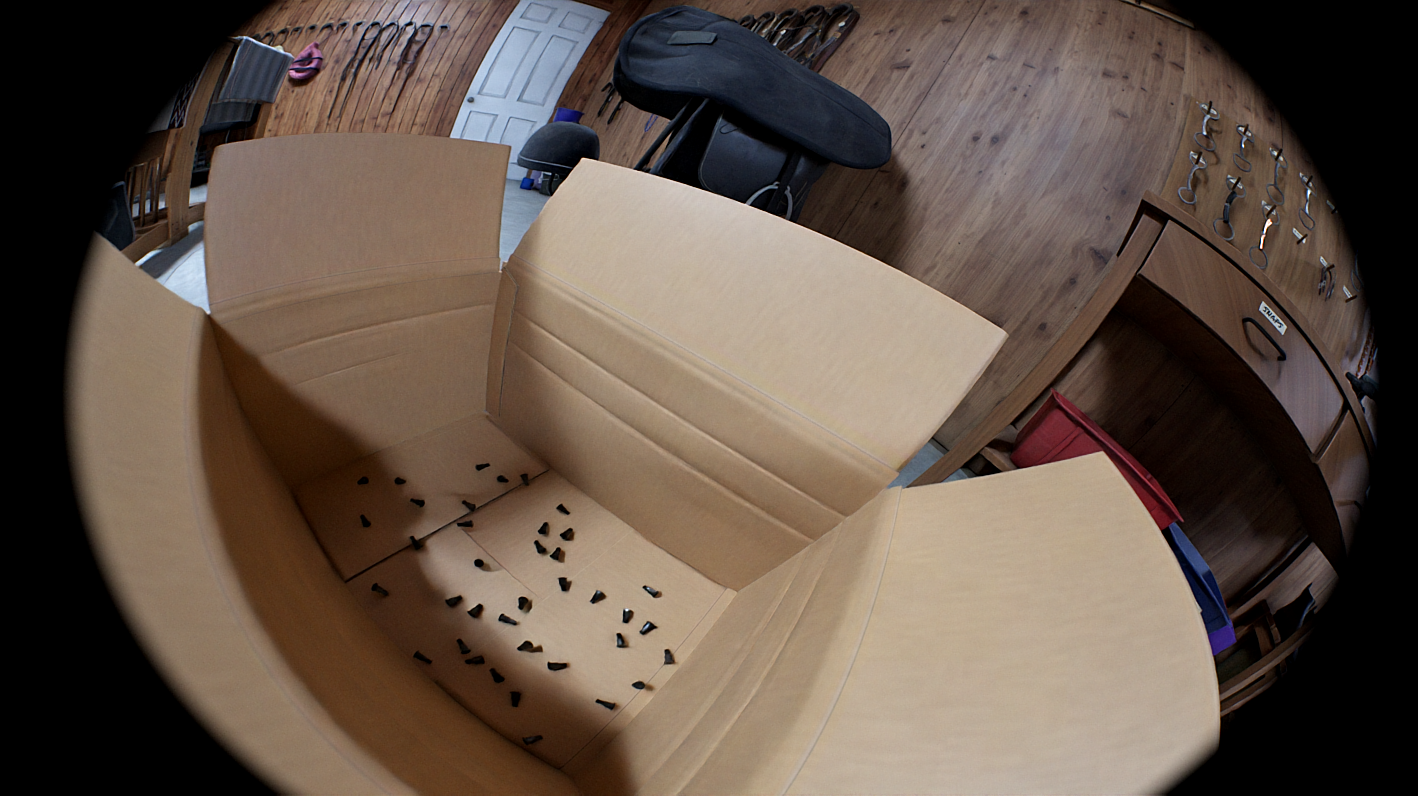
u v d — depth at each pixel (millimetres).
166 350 56
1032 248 775
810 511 315
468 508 367
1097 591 93
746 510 349
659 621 347
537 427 461
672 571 412
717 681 198
